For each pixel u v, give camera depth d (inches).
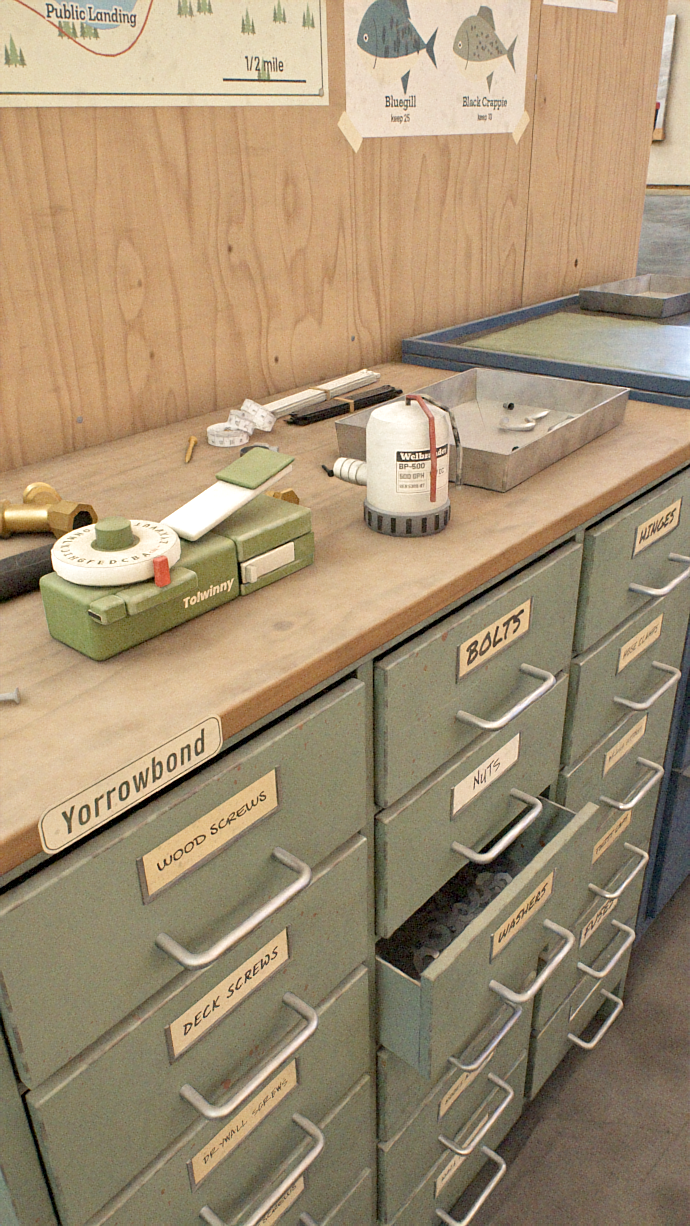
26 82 30.06
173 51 33.71
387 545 26.69
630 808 38.75
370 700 24.08
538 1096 50.37
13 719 19.07
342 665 21.91
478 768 29.35
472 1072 37.30
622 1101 50.01
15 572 23.72
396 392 41.17
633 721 39.67
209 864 20.44
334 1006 26.80
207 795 19.69
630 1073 51.48
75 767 17.57
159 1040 20.95
